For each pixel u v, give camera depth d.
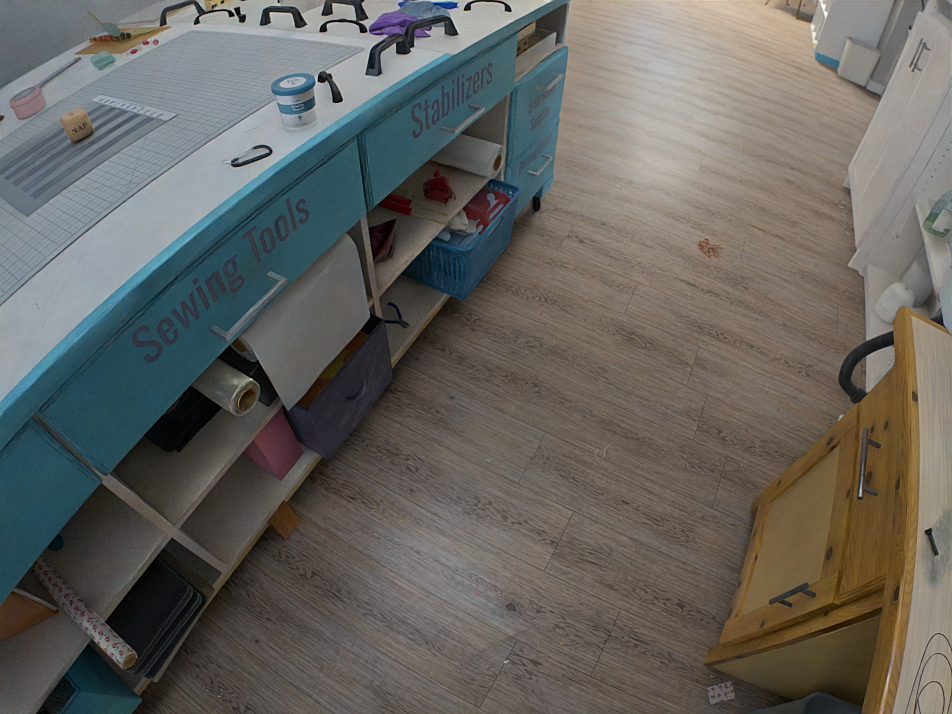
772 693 0.980
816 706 0.783
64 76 1.073
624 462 1.390
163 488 0.885
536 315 1.723
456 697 1.024
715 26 3.940
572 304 1.755
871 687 0.412
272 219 0.756
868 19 3.154
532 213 2.040
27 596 0.650
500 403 1.513
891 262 1.764
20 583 0.742
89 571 0.774
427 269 1.511
